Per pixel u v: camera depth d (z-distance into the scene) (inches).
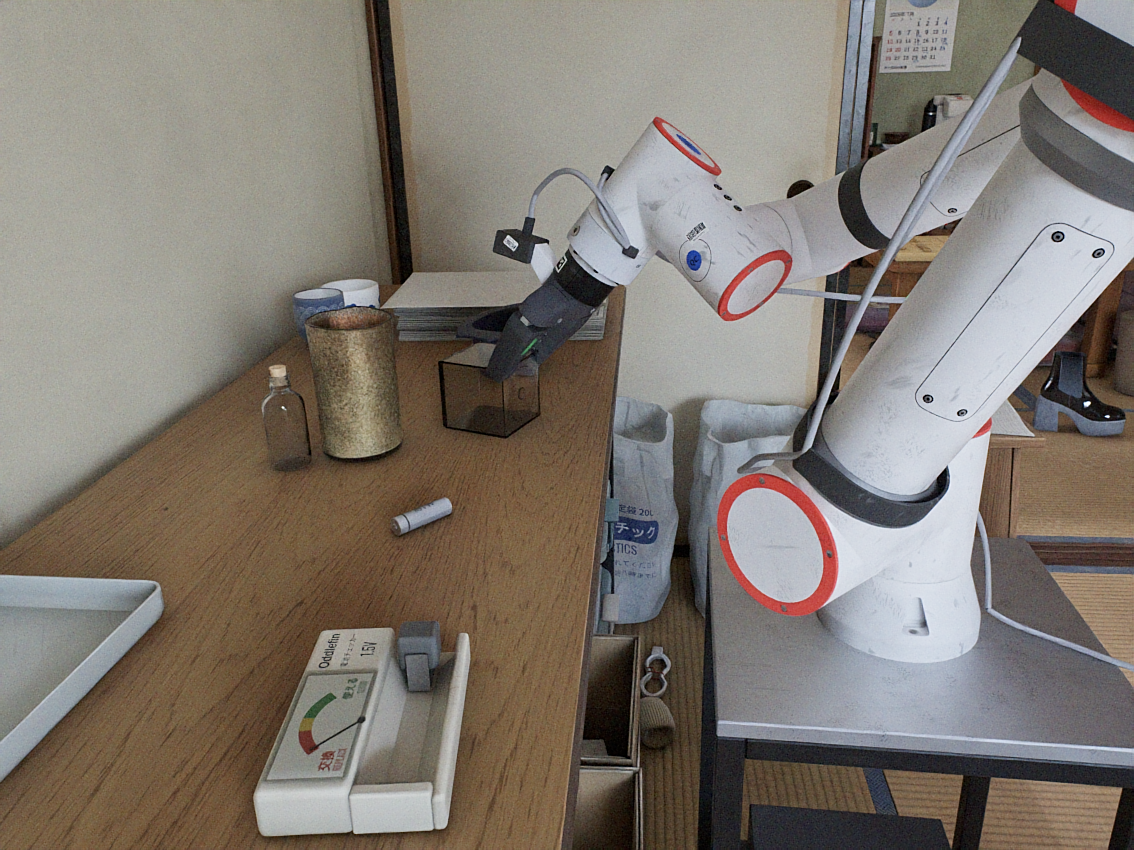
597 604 61.89
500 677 21.84
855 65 69.55
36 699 21.30
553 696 21.13
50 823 17.91
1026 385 129.98
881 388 23.59
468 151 74.16
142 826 17.76
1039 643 32.24
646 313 78.01
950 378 22.16
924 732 28.02
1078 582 80.29
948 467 26.43
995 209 20.29
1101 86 17.28
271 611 24.79
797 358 78.46
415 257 77.75
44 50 33.21
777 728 28.46
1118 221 18.83
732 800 29.71
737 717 28.80
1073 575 81.40
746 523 27.90
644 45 70.22
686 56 70.28
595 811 46.76
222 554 27.85
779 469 27.09
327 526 29.45
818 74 70.05
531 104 72.44
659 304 77.63
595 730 59.72
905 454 23.91
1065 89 18.19
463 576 26.30
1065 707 29.03
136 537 29.03
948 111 200.06
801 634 32.97
